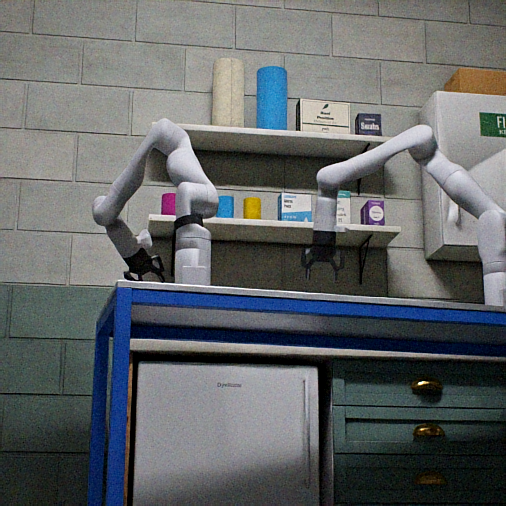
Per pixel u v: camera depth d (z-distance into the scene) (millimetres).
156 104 3676
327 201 2988
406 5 3961
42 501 3228
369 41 3889
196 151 3648
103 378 2502
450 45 3942
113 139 3611
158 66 3719
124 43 3728
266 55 3802
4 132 3554
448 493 2854
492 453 2907
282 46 3823
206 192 2453
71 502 3241
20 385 3318
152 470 2727
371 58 3870
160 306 2176
